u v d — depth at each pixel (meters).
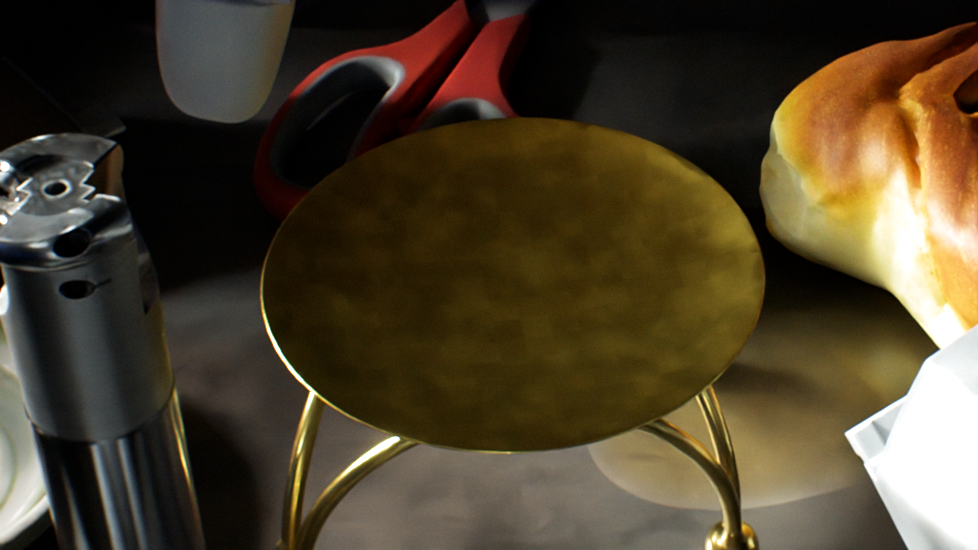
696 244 0.443
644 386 0.409
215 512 0.466
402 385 0.408
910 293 0.505
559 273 0.440
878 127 0.514
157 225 0.542
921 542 0.258
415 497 0.471
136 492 0.349
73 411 0.334
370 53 0.584
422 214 0.450
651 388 0.408
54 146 0.327
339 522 0.465
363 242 0.441
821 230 0.519
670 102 0.592
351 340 0.417
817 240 0.522
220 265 0.531
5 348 0.481
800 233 0.525
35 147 0.326
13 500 0.451
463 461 0.481
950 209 0.494
